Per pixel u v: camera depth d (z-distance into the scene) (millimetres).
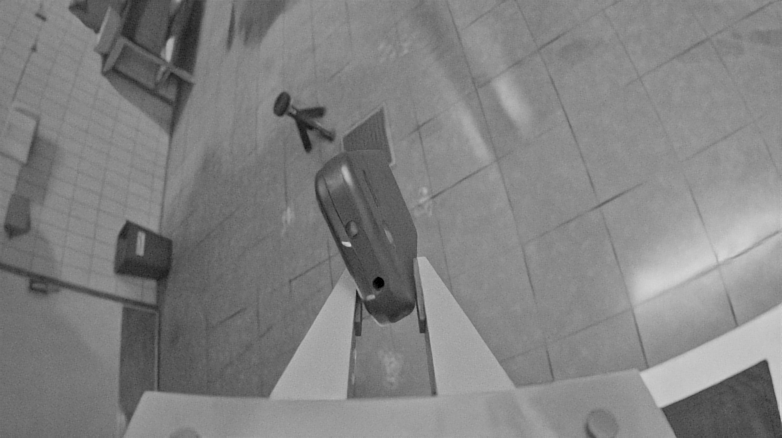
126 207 3069
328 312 125
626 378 65
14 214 2044
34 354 1994
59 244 2442
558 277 1221
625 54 1214
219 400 65
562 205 1262
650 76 1147
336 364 105
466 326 117
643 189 1104
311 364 105
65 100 2734
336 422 62
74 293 2384
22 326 1969
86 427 2165
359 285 123
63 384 2118
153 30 3826
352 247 121
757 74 910
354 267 122
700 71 1038
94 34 3125
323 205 120
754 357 294
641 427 57
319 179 122
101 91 3090
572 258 1206
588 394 64
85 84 2946
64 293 2314
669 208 1043
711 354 324
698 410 319
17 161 2249
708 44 1029
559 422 60
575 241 1211
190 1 4469
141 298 2965
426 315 123
